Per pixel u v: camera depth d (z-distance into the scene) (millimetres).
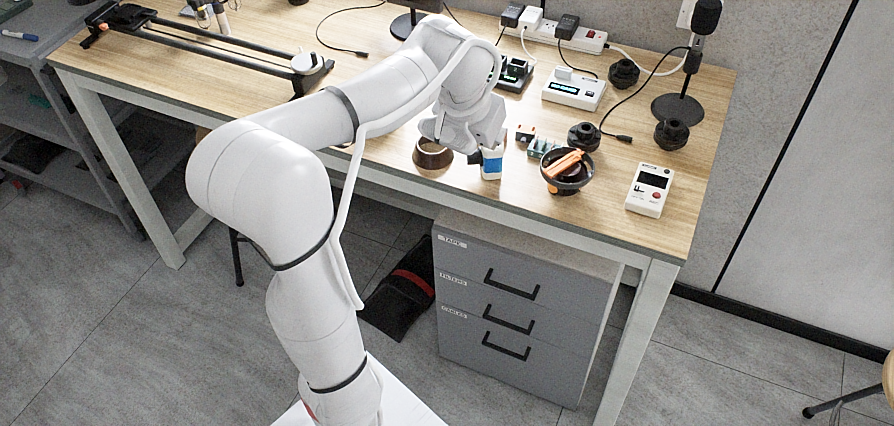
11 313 2215
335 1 1770
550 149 1340
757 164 1697
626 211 1250
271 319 691
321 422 860
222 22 1650
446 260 1623
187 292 2252
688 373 2000
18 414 1972
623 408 1933
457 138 923
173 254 2262
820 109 1515
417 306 2144
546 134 1399
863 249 1739
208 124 1558
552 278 1486
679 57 1578
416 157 1341
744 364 2013
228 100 1507
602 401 1675
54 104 1856
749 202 1794
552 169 1235
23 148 2367
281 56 1534
